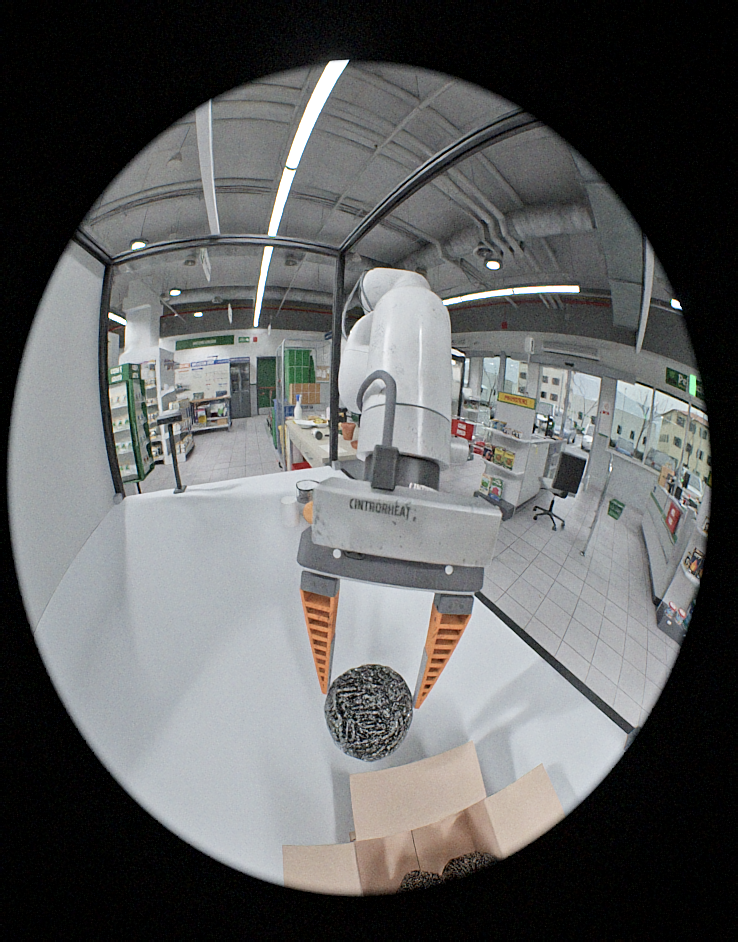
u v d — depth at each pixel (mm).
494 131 140
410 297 149
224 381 6037
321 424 2118
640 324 1336
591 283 2485
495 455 2488
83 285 256
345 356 242
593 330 2968
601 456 3390
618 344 2453
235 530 671
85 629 204
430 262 3697
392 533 97
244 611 418
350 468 1499
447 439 152
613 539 1872
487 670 316
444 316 156
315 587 165
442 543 95
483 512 91
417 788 122
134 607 327
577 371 3614
